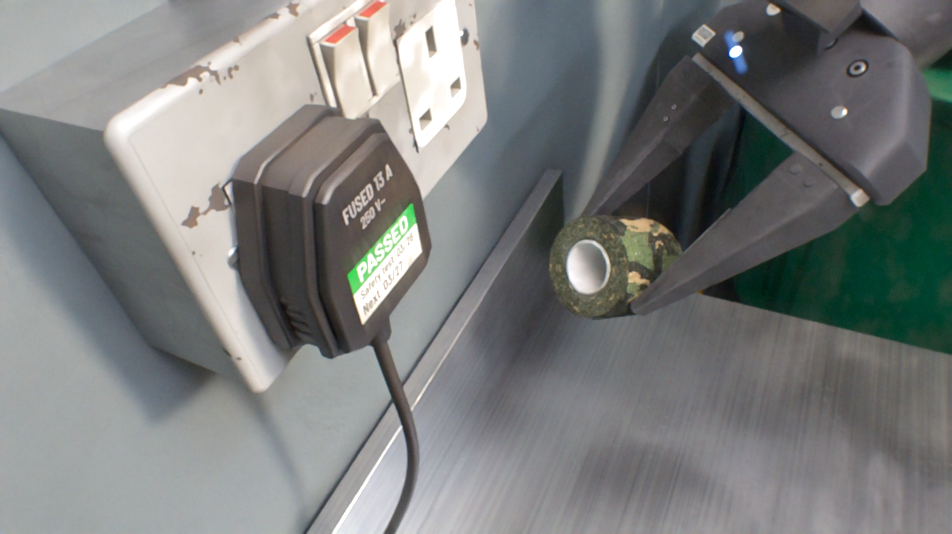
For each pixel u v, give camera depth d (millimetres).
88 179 141
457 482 397
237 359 166
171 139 132
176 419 213
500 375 446
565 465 397
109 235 156
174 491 220
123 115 124
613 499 377
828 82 275
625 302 324
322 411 289
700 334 457
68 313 171
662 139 339
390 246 168
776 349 440
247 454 250
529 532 369
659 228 348
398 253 173
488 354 416
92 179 140
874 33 269
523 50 398
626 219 340
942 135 427
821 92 276
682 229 1307
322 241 145
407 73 203
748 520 359
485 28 347
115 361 187
